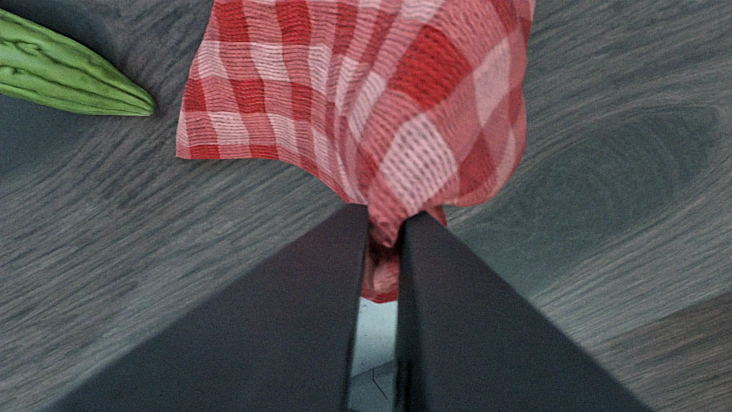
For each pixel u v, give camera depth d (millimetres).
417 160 114
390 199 111
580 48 248
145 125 268
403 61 123
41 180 283
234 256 301
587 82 254
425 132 114
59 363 338
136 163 277
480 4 122
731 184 276
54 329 326
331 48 180
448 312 69
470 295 75
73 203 288
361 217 112
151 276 308
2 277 310
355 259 85
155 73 257
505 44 126
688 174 274
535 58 250
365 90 137
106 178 281
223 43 213
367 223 108
